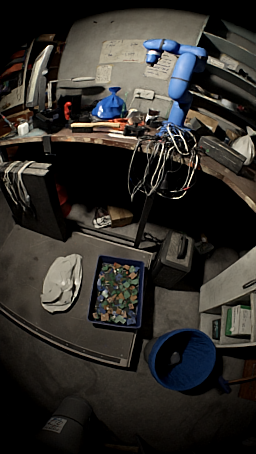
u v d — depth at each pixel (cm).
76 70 59.9
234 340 67.6
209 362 54.2
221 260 141.5
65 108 45.2
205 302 98.0
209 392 67.8
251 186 55.7
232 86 61.7
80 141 49.7
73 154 146.7
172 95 39.9
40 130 51.1
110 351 67.3
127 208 130.7
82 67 58.2
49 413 32.7
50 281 74.0
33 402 33.6
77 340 66.1
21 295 68.7
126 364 64.6
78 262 88.8
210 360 54.8
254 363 72.0
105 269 90.2
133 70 66.7
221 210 178.8
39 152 106.7
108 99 56.3
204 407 58.4
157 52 27.7
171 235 95.2
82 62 52.6
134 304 85.2
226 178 52.6
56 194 73.6
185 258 88.0
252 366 71.9
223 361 85.2
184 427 45.0
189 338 70.6
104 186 164.0
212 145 55.4
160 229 145.5
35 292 73.4
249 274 63.7
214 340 89.5
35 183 56.4
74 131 50.4
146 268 101.6
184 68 27.5
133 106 98.9
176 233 97.1
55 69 50.7
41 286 76.8
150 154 56.5
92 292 77.9
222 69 39.5
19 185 55.9
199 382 45.9
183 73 29.6
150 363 51.2
